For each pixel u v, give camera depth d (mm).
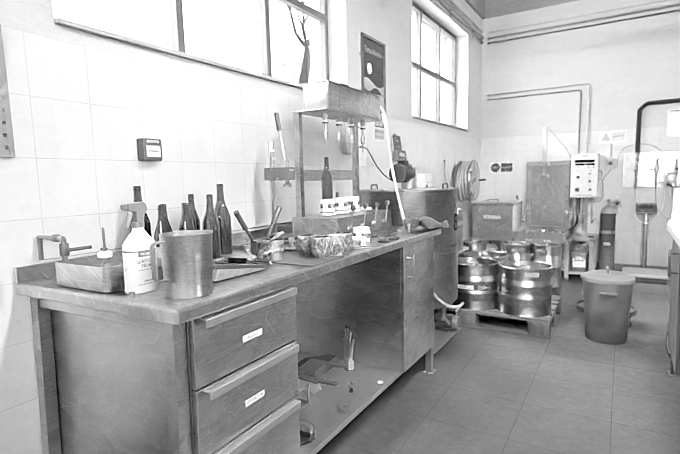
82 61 1712
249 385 1447
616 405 2504
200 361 1273
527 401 2557
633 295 4689
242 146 2432
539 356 3177
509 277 3606
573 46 5805
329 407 2156
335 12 3315
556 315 3875
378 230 2800
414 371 2969
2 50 1482
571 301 4510
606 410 2453
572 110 5877
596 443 2160
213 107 2253
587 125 5793
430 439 2208
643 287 5002
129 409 1418
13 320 1549
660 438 2198
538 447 2133
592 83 5743
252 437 1429
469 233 6162
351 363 2546
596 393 2640
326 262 1774
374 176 3742
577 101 5841
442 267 3152
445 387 2739
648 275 5146
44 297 1465
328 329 2736
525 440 2189
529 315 3557
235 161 2392
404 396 2638
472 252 4423
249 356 1442
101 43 1771
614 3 5558
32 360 1603
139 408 1393
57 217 1653
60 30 1645
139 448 1412
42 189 1609
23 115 1553
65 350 1562
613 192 5747
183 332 1245
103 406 1485
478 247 4560
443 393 2665
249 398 1450
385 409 2496
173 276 1266
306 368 2590
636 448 2121
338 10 3302
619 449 2114
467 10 5713
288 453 1635
